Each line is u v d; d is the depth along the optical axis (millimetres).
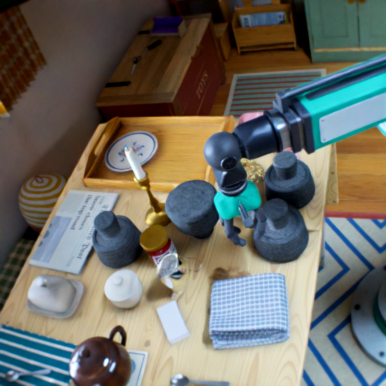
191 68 2473
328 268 1951
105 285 1161
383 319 1606
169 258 1106
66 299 1204
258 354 1012
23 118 1922
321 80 828
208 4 3286
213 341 1044
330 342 1737
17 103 1881
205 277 1184
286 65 2981
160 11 3115
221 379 996
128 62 2562
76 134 2292
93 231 1379
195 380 997
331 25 2697
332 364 1677
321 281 1921
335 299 1849
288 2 2933
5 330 1228
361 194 2161
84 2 2279
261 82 2916
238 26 3147
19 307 1272
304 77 2841
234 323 998
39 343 1173
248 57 3150
